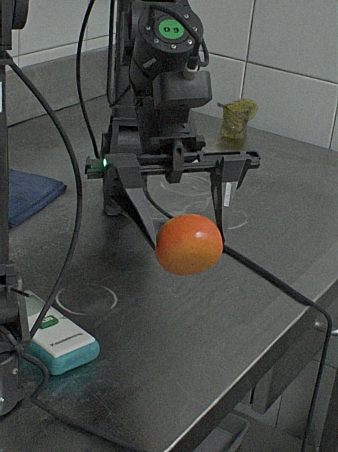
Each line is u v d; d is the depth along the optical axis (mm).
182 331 878
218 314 917
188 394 778
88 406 747
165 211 1130
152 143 738
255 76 1547
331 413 1606
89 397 759
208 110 1629
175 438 718
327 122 1499
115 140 1052
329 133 1504
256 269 1025
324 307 1013
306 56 1477
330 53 1450
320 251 1089
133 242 1060
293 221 1169
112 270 987
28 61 1455
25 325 707
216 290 967
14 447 687
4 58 620
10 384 713
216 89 1603
